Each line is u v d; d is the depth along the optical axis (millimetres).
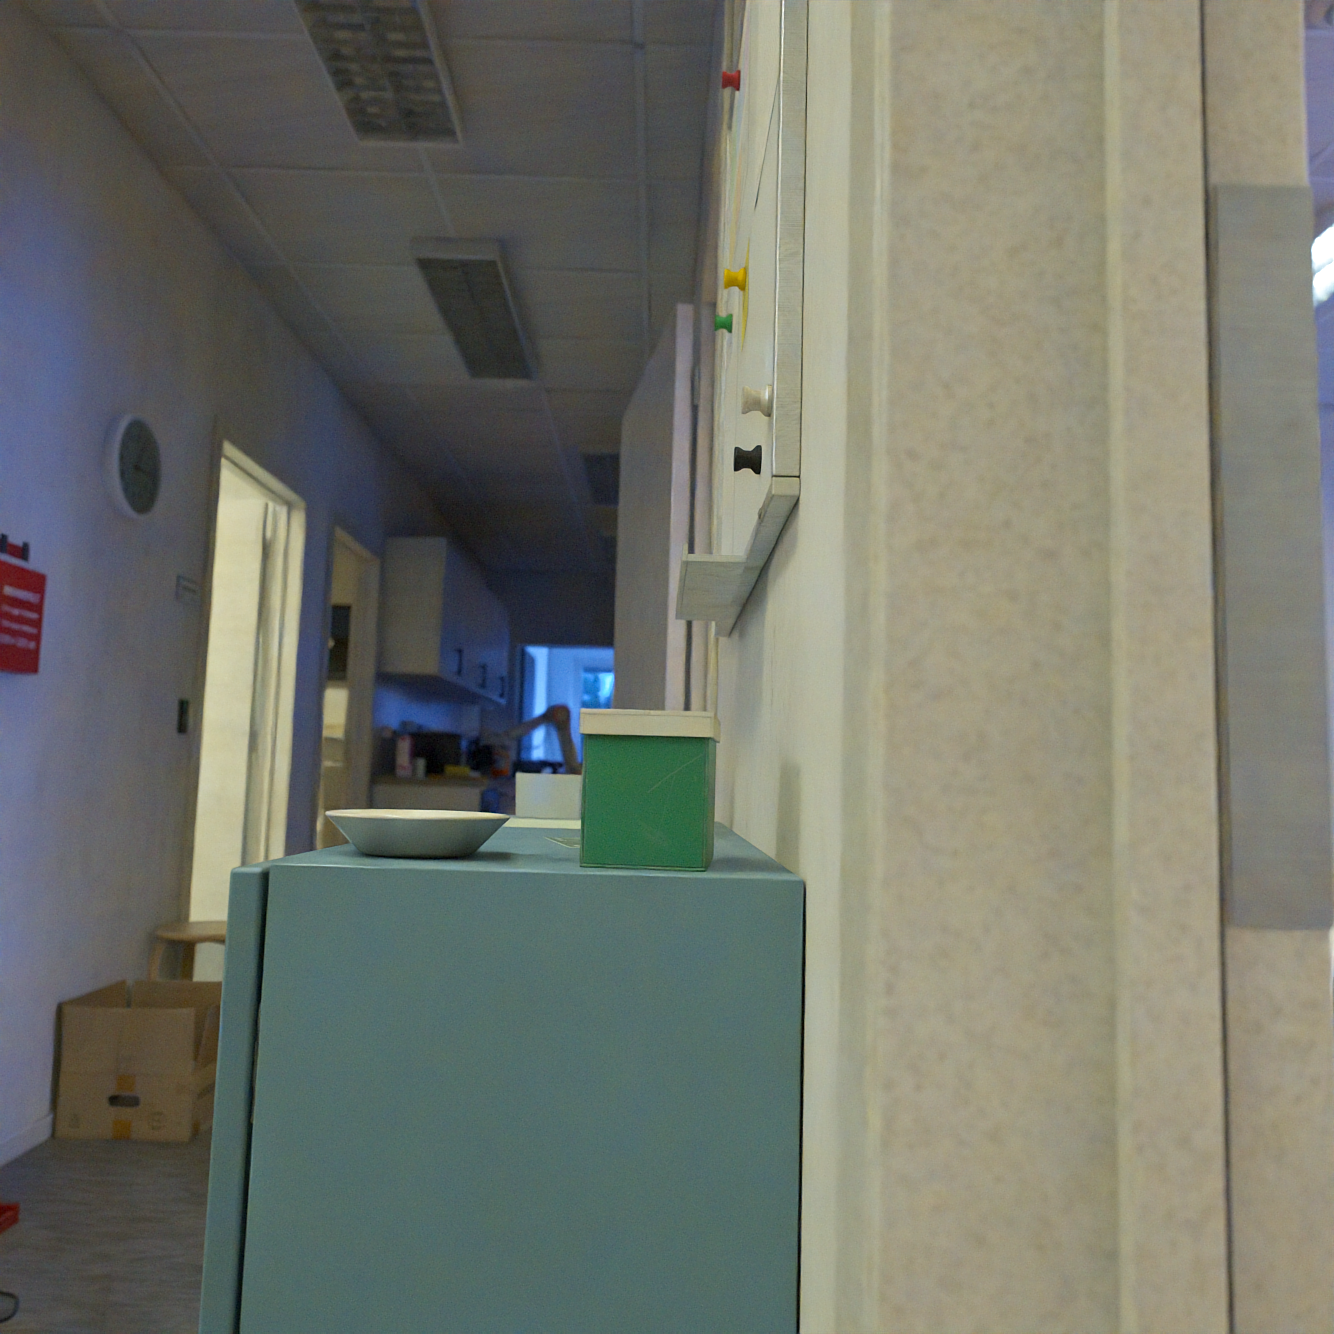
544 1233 575
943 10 383
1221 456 366
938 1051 347
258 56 2835
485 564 9645
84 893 3052
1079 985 350
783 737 728
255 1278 573
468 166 3319
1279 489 365
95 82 2962
